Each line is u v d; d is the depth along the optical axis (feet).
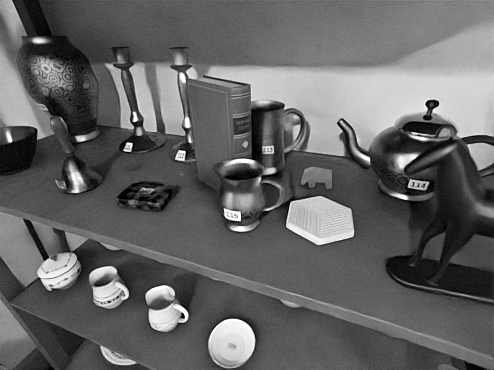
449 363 1.917
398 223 1.301
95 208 1.475
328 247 1.176
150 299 2.106
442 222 0.904
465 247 1.156
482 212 0.778
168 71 2.266
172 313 2.055
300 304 0.994
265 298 2.387
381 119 1.840
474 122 1.660
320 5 1.656
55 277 2.368
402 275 1.003
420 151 1.255
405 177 1.307
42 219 1.430
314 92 1.917
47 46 1.938
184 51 1.699
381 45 1.640
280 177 1.716
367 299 0.952
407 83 1.685
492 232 0.796
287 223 1.273
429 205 1.419
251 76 2.028
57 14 2.399
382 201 1.461
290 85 1.955
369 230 1.263
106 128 2.635
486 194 0.790
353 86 1.805
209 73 2.140
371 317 0.896
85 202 1.528
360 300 0.949
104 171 1.851
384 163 1.366
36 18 2.280
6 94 3.206
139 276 2.633
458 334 0.845
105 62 2.460
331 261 1.107
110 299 2.238
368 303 0.938
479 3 1.417
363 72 1.744
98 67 2.517
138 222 1.361
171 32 2.090
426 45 1.565
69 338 3.878
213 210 1.432
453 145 0.749
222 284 2.528
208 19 1.941
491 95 1.572
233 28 1.907
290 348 2.015
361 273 1.050
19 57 1.935
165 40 2.141
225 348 2.008
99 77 2.571
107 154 2.096
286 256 1.138
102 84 2.599
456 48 1.526
